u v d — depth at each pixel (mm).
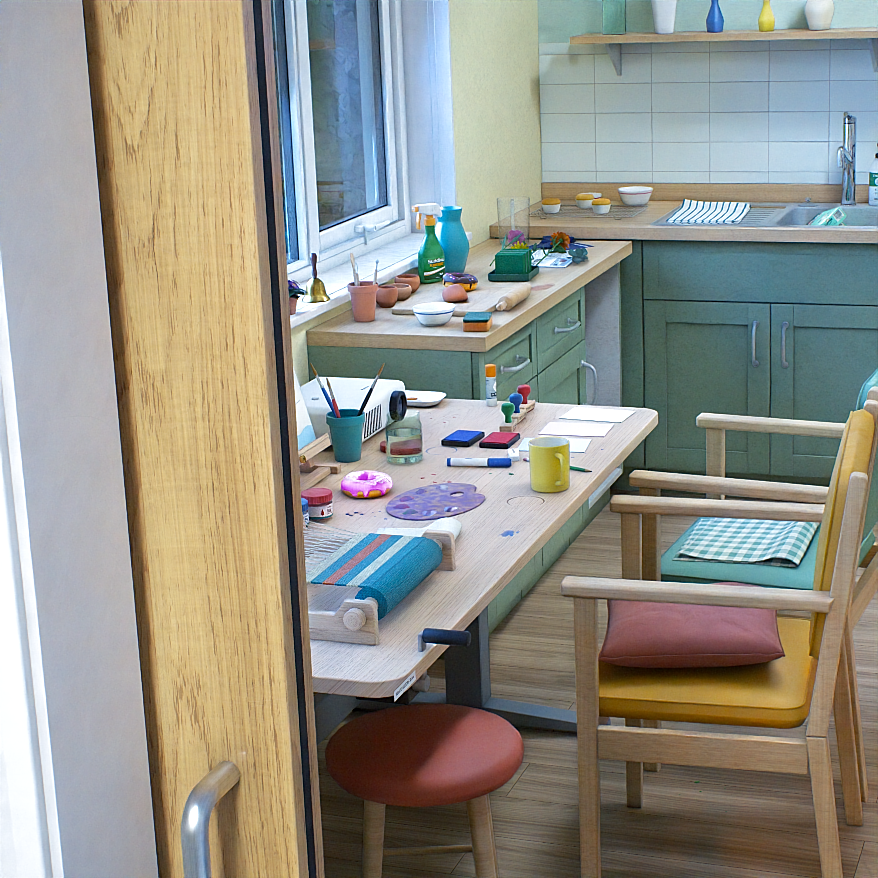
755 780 4118
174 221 1229
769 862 3757
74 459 1205
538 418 4295
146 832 1323
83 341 1208
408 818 4008
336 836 3941
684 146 6410
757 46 6240
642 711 3432
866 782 4002
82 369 1209
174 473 1279
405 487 3800
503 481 3813
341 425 3961
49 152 1159
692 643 3463
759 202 6318
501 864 3794
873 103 6160
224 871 1351
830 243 5771
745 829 3898
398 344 4688
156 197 1229
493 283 5303
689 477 3976
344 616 2942
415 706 3439
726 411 6031
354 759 3230
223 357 1243
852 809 3884
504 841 3889
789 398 5941
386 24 5629
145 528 1298
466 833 3931
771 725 3379
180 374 1257
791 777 4125
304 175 5095
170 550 1296
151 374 1265
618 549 5685
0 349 1131
